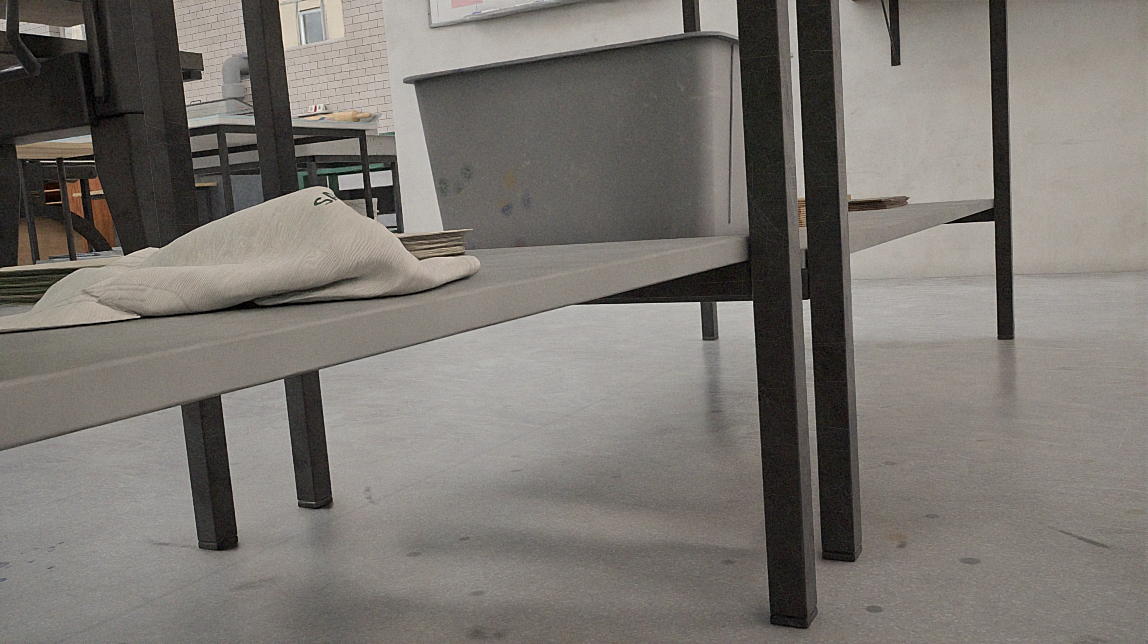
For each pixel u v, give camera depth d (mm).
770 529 788
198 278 426
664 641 785
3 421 265
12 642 881
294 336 356
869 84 3451
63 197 3813
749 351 2158
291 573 1002
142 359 302
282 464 1461
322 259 429
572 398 1788
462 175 1179
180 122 1050
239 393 2118
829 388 904
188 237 485
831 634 775
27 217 5848
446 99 1166
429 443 1523
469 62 4177
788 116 751
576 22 3927
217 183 9810
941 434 1346
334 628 858
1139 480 1089
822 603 833
